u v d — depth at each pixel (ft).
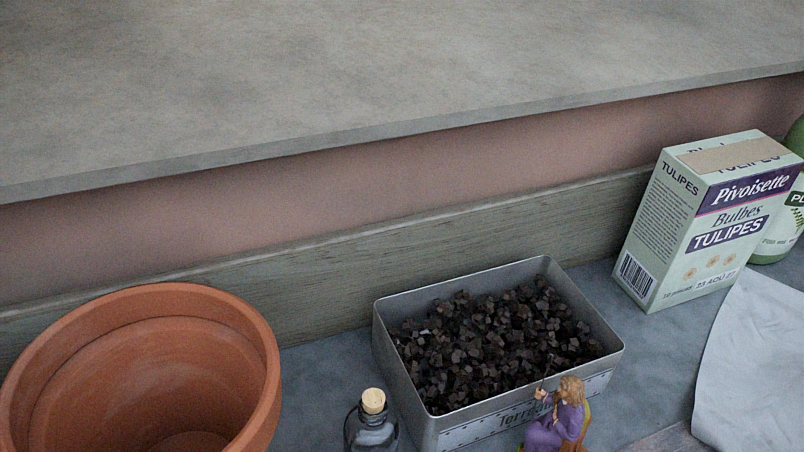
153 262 1.380
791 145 1.892
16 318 1.281
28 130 1.153
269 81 1.373
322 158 1.393
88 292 1.329
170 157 1.134
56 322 1.168
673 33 1.820
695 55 1.717
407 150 1.484
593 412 1.639
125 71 1.347
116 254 1.325
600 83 1.526
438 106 1.363
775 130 2.135
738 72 1.684
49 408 1.141
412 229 1.623
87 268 1.316
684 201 1.692
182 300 1.293
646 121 1.797
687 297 1.984
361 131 1.277
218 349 1.331
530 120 1.593
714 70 1.656
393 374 1.560
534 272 1.856
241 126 1.231
